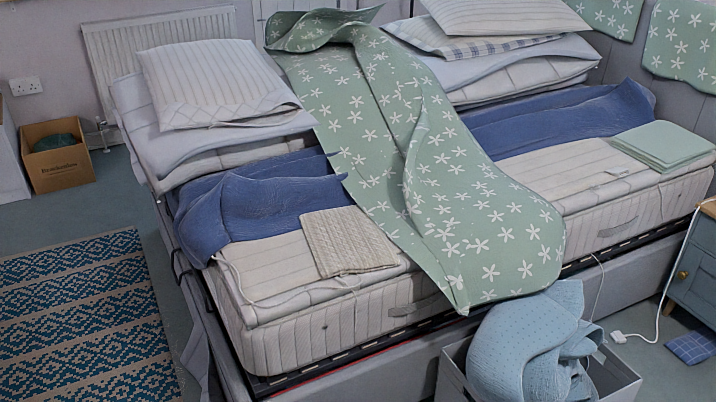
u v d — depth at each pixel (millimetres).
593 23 2572
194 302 2024
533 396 1586
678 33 2219
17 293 2424
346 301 1594
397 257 1635
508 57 2257
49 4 2963
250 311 1490
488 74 2230
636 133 2177
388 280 1650
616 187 1960
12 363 2121
